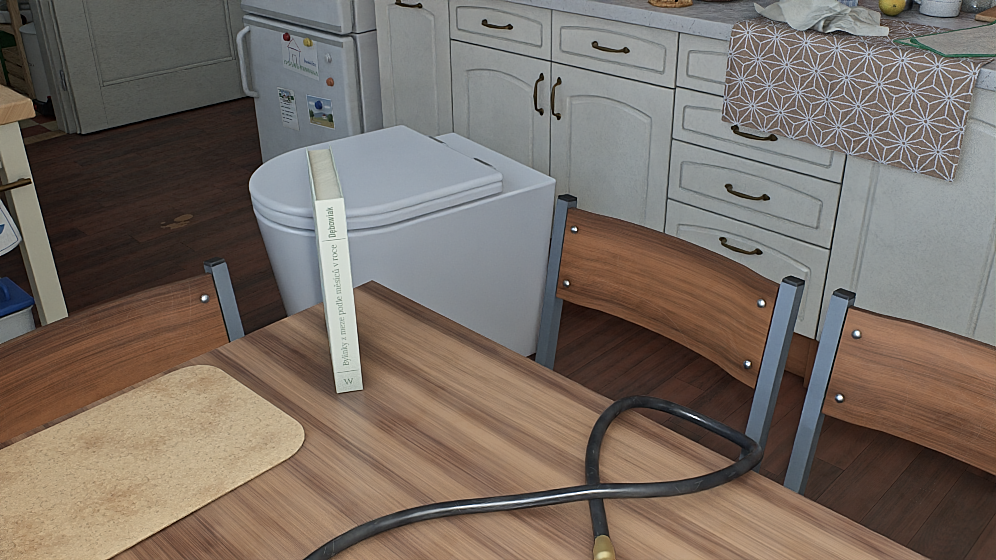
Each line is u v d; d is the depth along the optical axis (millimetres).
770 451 2061
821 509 810
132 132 4129
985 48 1792
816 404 1059
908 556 757
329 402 967
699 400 2239
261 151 3540
